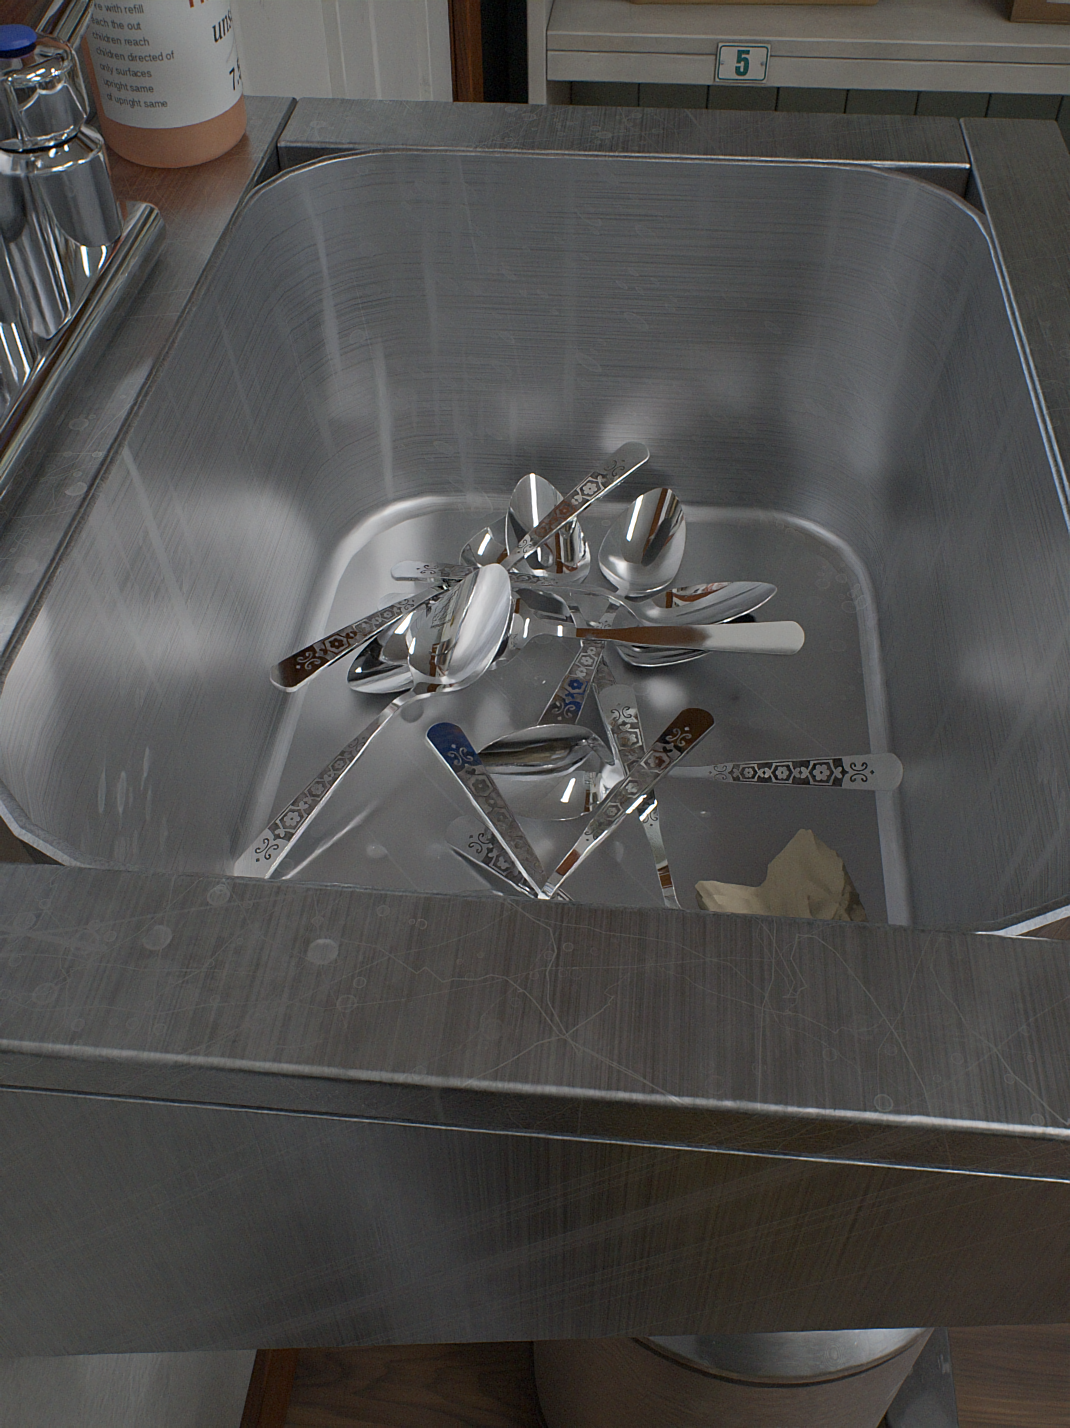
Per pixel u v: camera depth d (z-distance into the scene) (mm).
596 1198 238
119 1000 225
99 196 361
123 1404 661
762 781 421
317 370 478
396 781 436
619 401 502
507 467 525
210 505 393
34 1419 556
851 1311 264
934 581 416
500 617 451
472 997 225
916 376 454
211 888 241
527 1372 995
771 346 482
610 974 228
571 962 229
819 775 422
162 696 360
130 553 340
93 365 350
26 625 290
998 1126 208
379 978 227
